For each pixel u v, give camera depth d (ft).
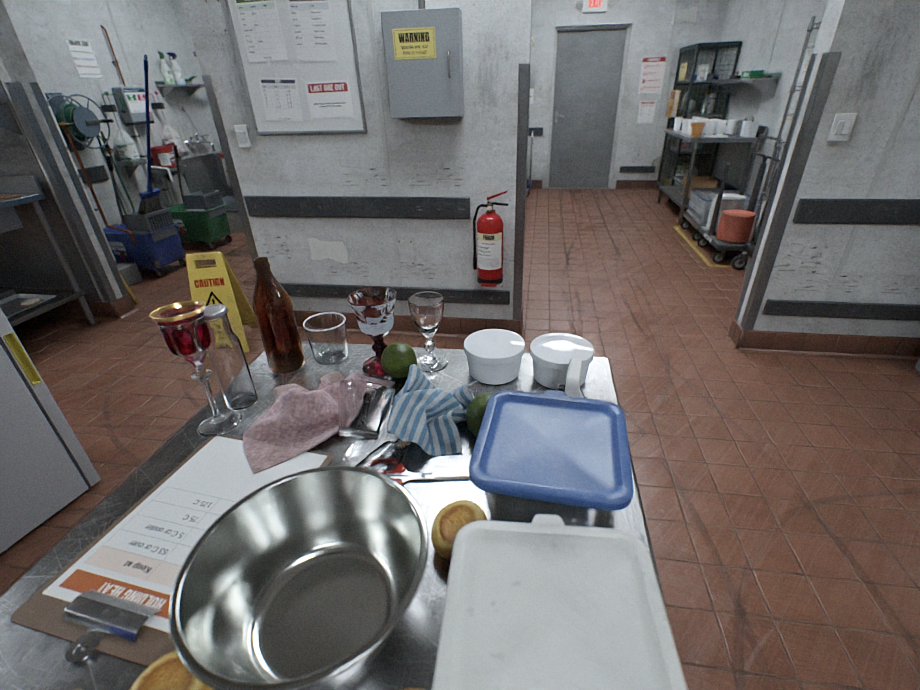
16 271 10.602
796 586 4.690
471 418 2.320
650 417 7.126
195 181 17.203
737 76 15.839
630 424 6.992
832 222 7.465
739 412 7.175
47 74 11.935
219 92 7.977
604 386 2.814
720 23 19.037
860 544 5.097
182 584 1.381
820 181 7.265
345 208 8.596
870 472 6.017
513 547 1.493
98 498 5.964
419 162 8.050
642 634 1.246
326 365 3.116
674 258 13.569
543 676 1.164
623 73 20.523
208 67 7.803
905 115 6.686
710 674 4.012
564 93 21.431
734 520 5.413
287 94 7.784
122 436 7.050
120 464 6.519
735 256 13.563
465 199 8.176
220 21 7.430
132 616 1.594
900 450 6.357
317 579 1.742
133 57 14.381
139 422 7.344
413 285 9.255
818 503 5.601
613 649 1.215
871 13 6.195
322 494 1.798
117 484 6.180
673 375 8.134
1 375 4.998
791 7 13.773
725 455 6.359
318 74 7.562
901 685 3.903
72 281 10.049
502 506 2.027
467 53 7.131
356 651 1.201
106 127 13.615
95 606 1.629
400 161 8.091
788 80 13.729
